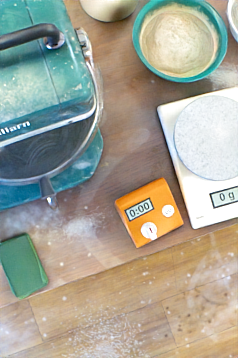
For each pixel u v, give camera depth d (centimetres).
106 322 192.1
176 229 99.4
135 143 98.7
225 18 100.9
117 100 98.3
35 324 189.2
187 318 195.4
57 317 190.1
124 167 98.4
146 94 99.0
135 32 91.4
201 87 100.2
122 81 98.5
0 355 187.6
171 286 194.9
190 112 96.7
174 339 194.9
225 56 100.8
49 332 189.7
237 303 197.6
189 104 96.7
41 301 189.5
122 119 98.4
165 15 94.6
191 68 95.3
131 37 98.8
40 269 94.4
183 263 195.5
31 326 189.0
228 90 98.4
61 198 97.0
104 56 98.1
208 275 196.5
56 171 80.8
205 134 96.9
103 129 98.0
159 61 94.2
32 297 189.1
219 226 100.3
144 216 94.6
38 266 94.4
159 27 94.0
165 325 194.5
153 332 194.0
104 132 98.0
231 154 97.4
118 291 192.7
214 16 93.2
